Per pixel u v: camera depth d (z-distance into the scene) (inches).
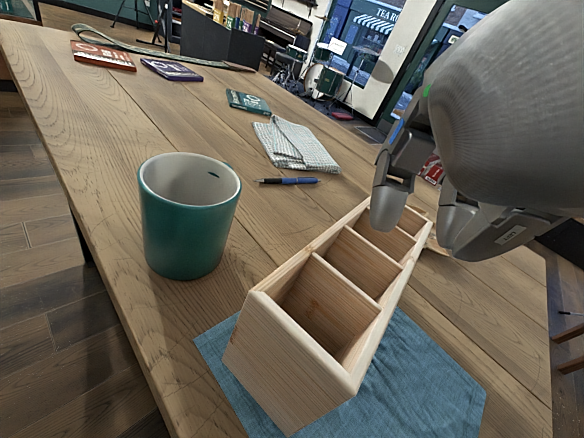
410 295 12.87
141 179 7.06
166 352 7.39
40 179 49.04
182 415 6.47
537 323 14.81
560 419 48.04
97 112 15.85
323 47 169.55
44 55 19.34
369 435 7.52
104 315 35.27
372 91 177.40
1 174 46.96
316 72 174.82
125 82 20.68
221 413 6.77
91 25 136.72
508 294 16.08
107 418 27.94
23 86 15.24
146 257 8.90
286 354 5.29
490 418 9.30
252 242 11.94
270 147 19.80
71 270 38.30
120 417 28.32
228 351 7.05
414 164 6.66
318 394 5.10
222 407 6.87
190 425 6.38
